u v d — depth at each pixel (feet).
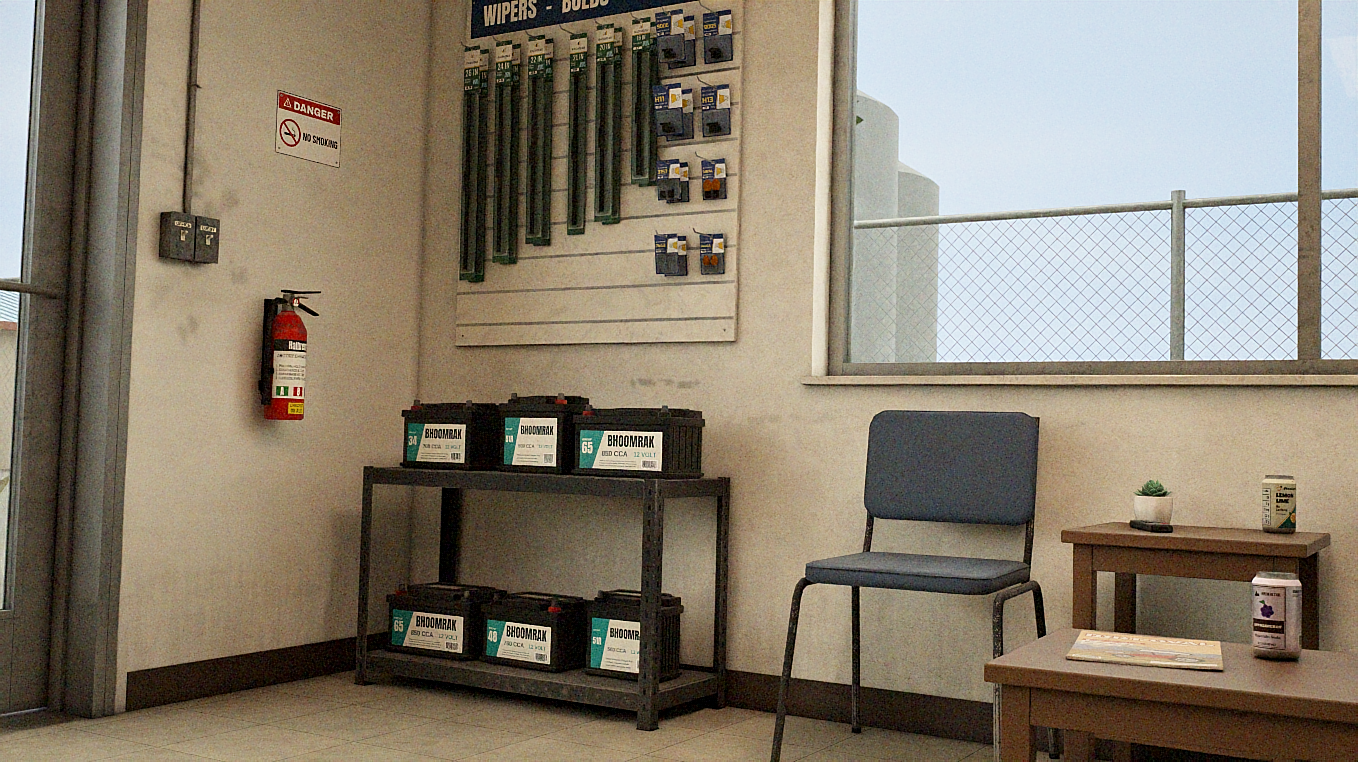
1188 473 10.104
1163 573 8.717
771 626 11.831
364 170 13.498
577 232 13.082
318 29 12.976
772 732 10.968
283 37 12.598
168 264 11.489
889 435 10.858
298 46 12.757
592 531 12.877
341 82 13.233
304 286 12.807
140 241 11.252
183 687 11.585
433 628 12.470
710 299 12.278
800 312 11.866
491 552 13.497
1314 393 9.691
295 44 12.725
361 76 13.468
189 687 11.638
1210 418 10.047
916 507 10.620
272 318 12.115
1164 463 10.198
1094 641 6.704
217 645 11.912
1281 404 9.800
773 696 11.767
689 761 9.907
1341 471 9.570
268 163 12.436
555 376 13.213
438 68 14.249
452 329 13.935
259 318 12.336
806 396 11.787
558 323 13.153
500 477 11.849
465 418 12.480
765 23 12.222
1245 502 9.887
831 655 11.520
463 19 14.108
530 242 13.210
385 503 13.732
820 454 11.685
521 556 13.299
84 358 11.123
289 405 12.110
